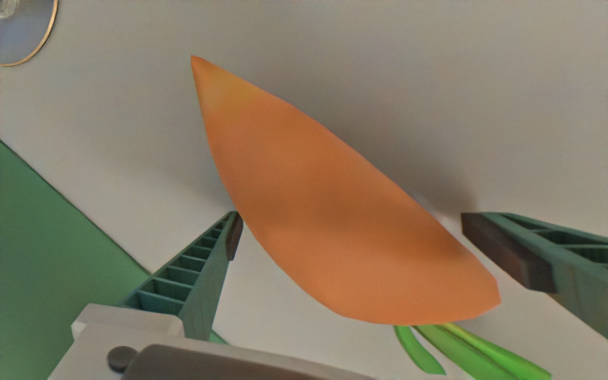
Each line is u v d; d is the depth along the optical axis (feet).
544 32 0.448
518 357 0.474
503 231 0.430
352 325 0.567
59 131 0.775
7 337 1.021
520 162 0.468
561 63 0.449
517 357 0.474
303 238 0.451
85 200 0.779
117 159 0.715
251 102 0.468
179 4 0.591
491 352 0.475
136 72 0.655
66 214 0.804
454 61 0.466
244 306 0.645
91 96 0.715
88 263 0.802
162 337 0.267
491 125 0.467
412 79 0.478
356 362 0.579
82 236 0.794
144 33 0.632
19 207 0.879
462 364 0.472
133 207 0.720
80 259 0.812
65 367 0.261
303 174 0.440
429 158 0.487
